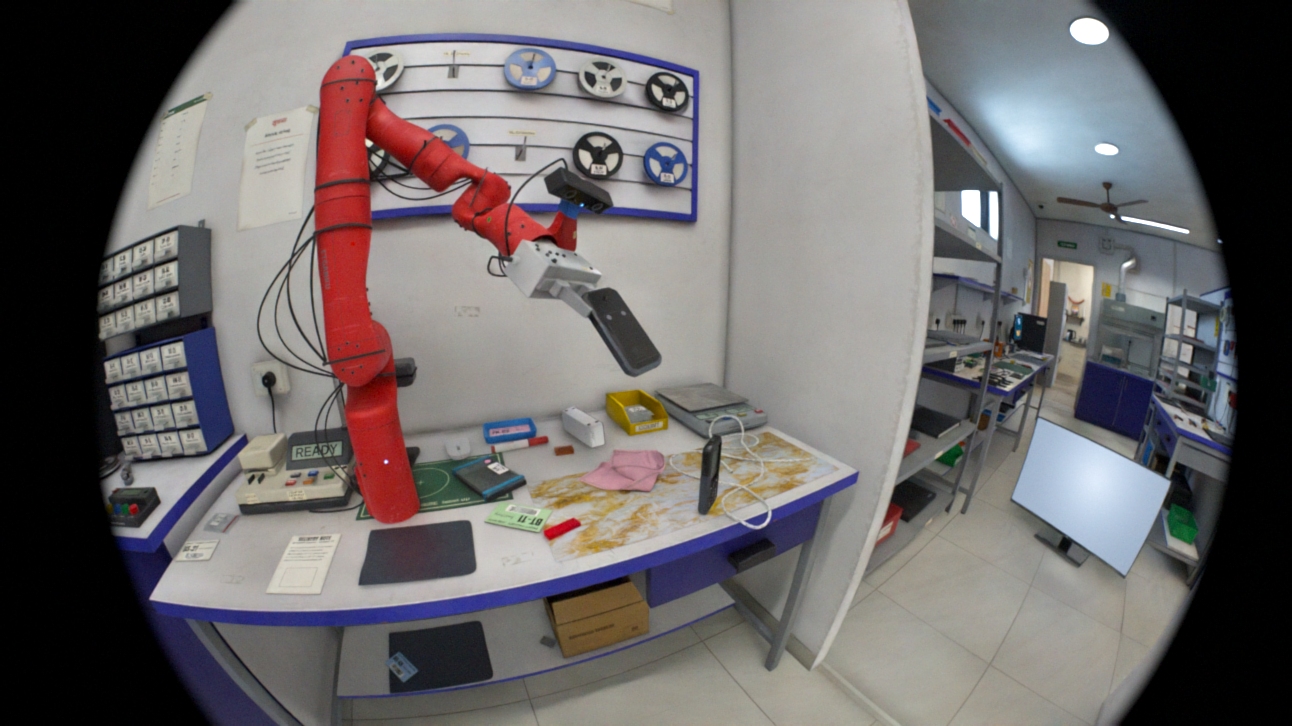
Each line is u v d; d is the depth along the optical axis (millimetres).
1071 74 752
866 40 566
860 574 849
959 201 1910
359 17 455
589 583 481
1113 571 849
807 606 969
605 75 778
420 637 832
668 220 1031
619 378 1084
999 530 1467
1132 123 692
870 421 776
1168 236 1506
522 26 679
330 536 435
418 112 631
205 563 256
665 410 1061
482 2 601
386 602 352
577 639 868
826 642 912
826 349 873
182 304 357
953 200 1859
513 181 794
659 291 1075
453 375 864
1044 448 1406
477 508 590
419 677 696
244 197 467
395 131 413
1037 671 631
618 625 921
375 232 686
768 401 1079
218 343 511
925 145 567
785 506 640
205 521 334
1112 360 2524
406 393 814
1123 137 875
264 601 265
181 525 273
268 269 559
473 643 864
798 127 819
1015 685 628
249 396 586
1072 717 371
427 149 438
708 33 908
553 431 928
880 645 995
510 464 751
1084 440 1144
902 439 741
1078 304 4506
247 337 560
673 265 1075
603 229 953
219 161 386
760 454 831
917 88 527
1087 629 661
